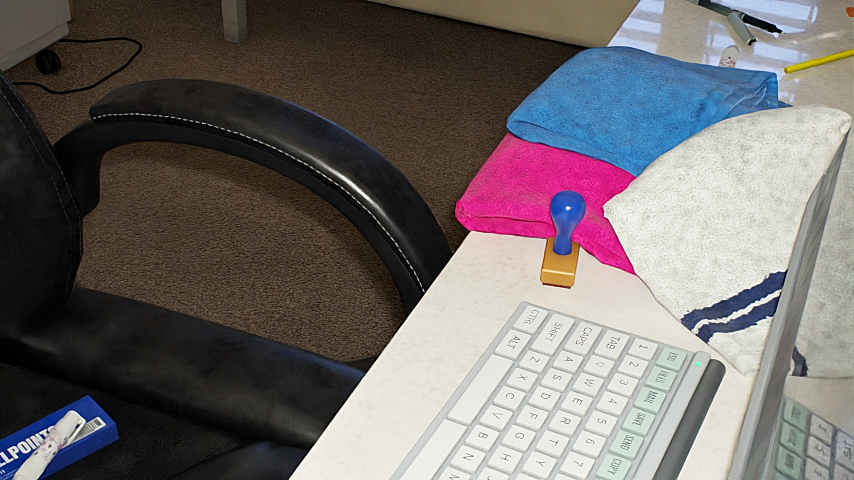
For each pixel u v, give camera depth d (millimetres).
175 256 1973
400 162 2266
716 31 1117
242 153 915
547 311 719
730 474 506
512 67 2645
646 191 747
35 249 983
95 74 2546
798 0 1191
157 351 987
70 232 1003
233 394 950
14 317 995
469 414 638
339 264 1969
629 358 677
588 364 673
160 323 1019
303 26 2801
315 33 2769
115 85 2505
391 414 650
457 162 2273
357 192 883
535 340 694
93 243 1998
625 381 659
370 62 2643
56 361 993
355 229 2061
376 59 2658
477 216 810
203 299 1874
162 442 925
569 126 803
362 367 1038
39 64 2522
